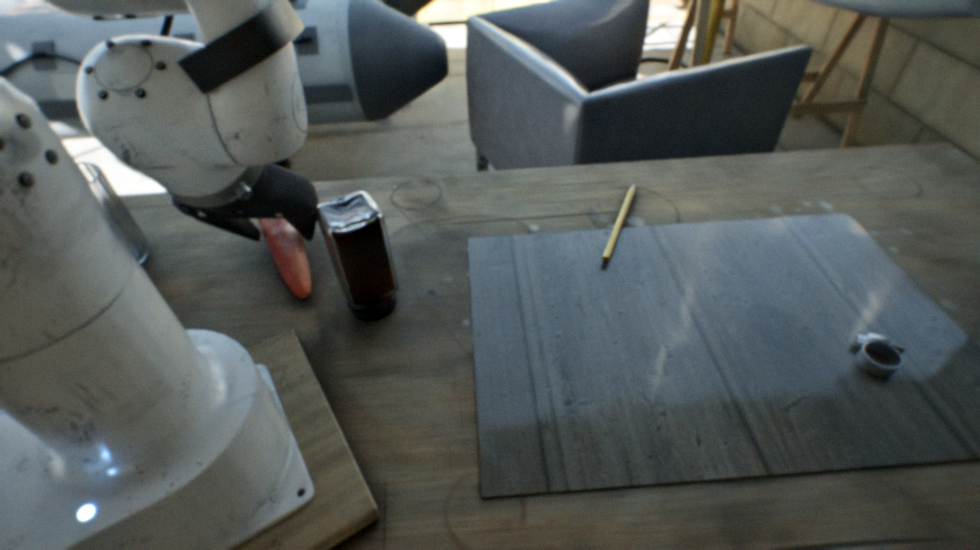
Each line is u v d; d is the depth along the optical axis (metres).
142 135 0.288
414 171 2.254
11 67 1.429
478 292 0.480
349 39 1.458
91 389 0.225
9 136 0.172
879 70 2.122
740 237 0.526
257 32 0.272
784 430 0.367
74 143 2.556
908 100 1.993
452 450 0.366
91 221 0.209
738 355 0.417
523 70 1.279
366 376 0.416
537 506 0.335
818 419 0.372
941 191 0.576
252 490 0.305
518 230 0.550
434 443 0.371
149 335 0.242
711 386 0.396
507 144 1.496
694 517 0.327
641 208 0.571
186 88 0.287
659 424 0.374
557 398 0.393
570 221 0.558
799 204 0.567
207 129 0.296
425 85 1.625
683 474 0.346
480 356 0.425
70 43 1.441
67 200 0.196
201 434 0.279
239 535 0.308
